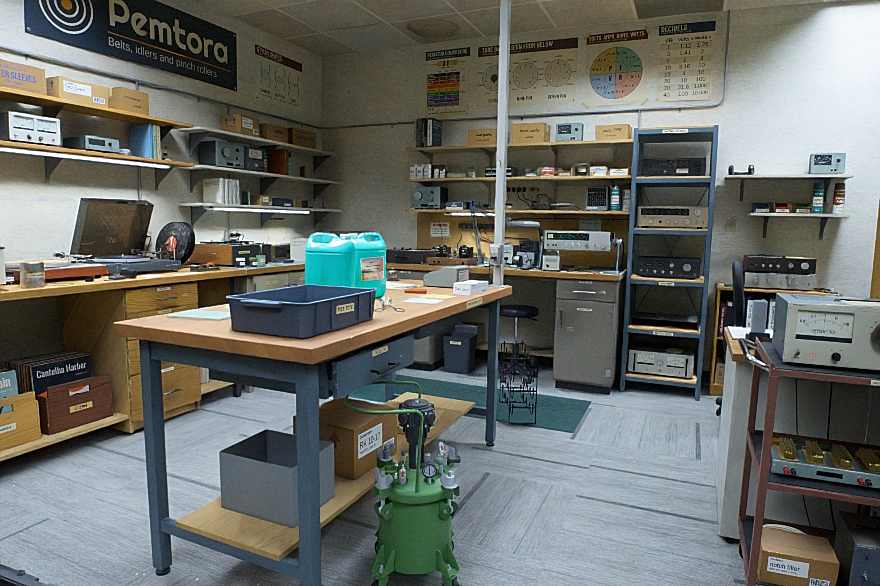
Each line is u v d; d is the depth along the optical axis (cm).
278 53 486.1
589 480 264.2
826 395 191.8
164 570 186.7
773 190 399.4
